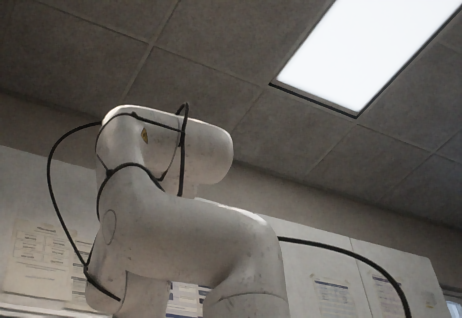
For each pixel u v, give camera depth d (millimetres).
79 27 2367
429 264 2924
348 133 3058
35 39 2389
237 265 496
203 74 2634
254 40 2515
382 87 2837
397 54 2681
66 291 1759
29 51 2432
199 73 2627
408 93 2871
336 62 2679
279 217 3051
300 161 3195
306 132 3014
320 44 2587
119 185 509
